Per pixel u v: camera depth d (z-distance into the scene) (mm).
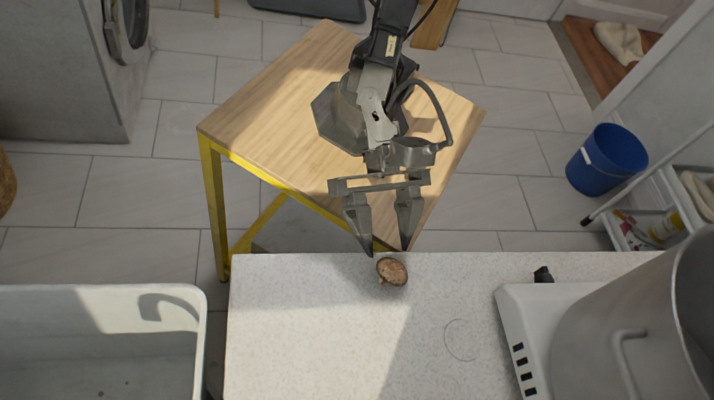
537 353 528
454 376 557
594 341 441
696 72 1882
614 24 3015
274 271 573
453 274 638
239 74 1980
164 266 1439
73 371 757
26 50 1236
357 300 579
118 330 676
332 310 564
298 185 794
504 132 2214
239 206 1623
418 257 638
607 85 2682
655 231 1854
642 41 3125
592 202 2096
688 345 563
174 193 1587
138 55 1513
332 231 1375
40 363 749
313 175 814
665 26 3222
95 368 769
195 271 1455
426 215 829
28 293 539
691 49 1906
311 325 547
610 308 441
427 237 1754
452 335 586
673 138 1990
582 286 618
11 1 1114
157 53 1927
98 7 1228
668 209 1962
